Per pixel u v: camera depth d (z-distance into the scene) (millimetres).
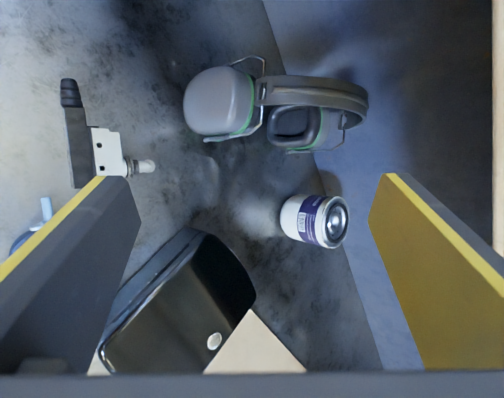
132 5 345
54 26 296
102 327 69
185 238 384
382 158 514
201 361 376
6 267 51
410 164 486
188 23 396
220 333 393
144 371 323
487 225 463
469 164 426
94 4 318
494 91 120
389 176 82
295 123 479
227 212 472
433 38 364
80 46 313
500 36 109
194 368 369
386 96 444
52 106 300
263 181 523
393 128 467
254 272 528
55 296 52
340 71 468
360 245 694
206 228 447
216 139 375
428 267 63
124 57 344
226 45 442
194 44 405
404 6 363
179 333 349
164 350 338
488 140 392
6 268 50
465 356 53
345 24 420
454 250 55
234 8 446
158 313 328
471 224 480
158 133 381
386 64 417
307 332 665
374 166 534
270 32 502
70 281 57
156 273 343
